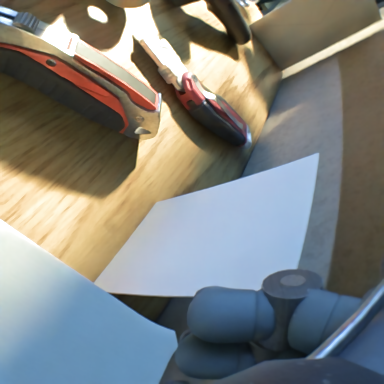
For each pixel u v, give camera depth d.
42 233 0.177
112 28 0.272
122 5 0.281
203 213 0.178
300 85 0.432
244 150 0.342
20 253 0.085
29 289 0.083
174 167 0.262
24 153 0.187
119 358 0.090
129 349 0.093
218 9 0.358
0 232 0.084
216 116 0.289
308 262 0.161
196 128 0.297
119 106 0.206
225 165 0.308
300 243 0.105
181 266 0.146
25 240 0.087
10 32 0.166
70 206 0.194
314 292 0.059
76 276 0.093
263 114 0.405
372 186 0.168
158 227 0.199
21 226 0.171
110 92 0.198
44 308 0.083
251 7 0.544
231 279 0.115
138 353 0.094
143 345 0.097
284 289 0.065
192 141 0.287
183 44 0.334
